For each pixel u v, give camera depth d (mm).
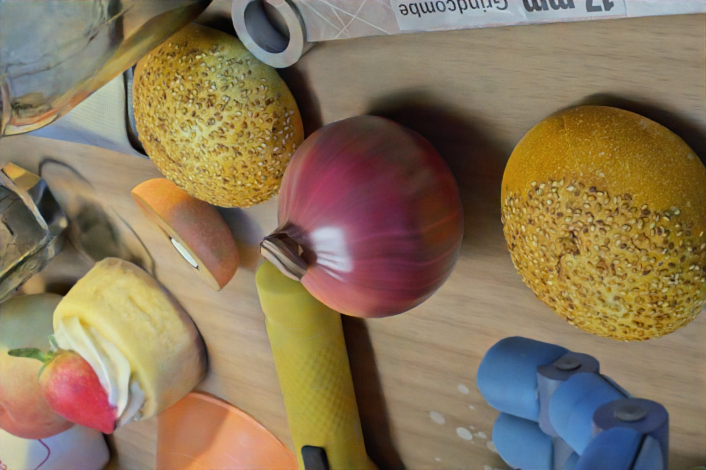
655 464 167
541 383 197
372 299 348
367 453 511
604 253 310
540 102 342
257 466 552
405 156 348
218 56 390
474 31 342
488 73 348
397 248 339
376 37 367
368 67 377
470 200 382
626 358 378
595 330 332
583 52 322
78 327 518
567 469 201
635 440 169
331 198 342
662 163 303
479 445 456
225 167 396
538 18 315
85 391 520
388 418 485
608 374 388
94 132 468
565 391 191
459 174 379
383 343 456
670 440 387
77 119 473
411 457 491
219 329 528
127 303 523
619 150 306
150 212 461
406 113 378
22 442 653
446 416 458
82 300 526
